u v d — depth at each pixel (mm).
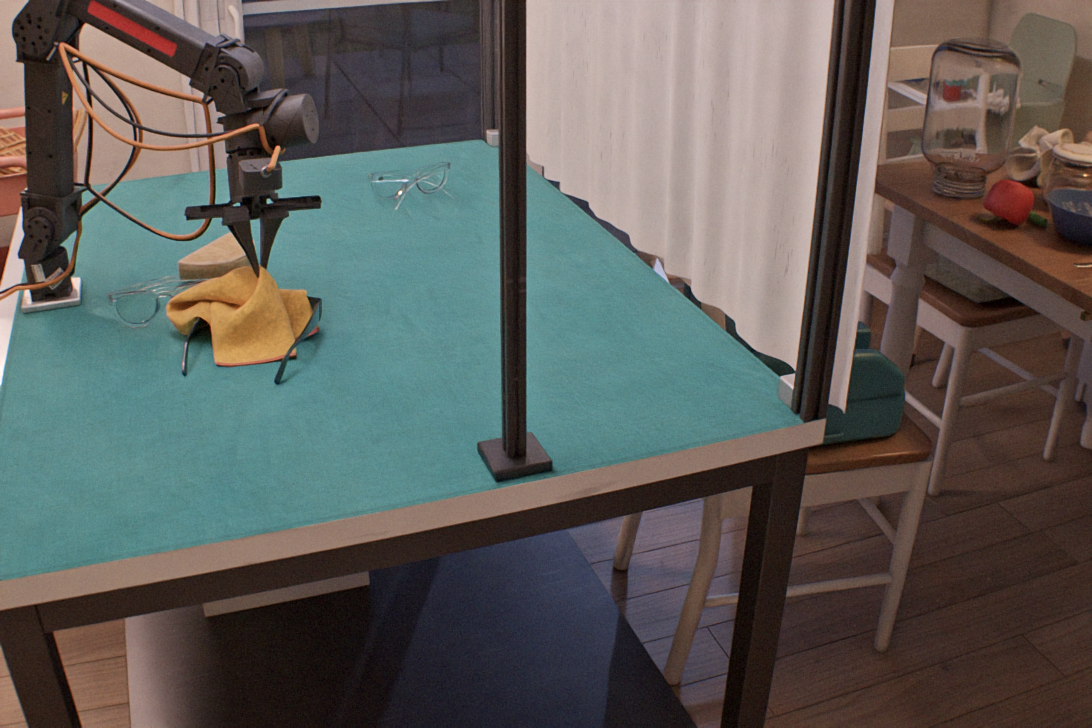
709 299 1414
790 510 1206
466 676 1557
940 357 2803
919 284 2086
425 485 1036
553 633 1645
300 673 1554
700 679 1867
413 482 1041
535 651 1608
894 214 2071
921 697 1809
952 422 2286
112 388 1202
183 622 1648
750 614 1271
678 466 1103
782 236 1221
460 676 1557
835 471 1707
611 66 1596
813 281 1091
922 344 3069
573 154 1779
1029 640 1930
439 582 1755
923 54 2402
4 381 1213
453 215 1720
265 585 998
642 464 1085
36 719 968
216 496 1013
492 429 1131
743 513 1698
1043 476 2436
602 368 1255
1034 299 1759
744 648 1298
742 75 1252
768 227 1233
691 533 2262
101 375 1230
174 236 1372
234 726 1453
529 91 1952
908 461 1718
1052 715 1754
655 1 1429
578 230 1661
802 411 1143
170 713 1469
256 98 1272
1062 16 3090
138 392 1194
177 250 1588
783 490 1188
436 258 1556
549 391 1205
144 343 1306
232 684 1528
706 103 1324
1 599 894
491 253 1574
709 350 1297
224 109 1258
